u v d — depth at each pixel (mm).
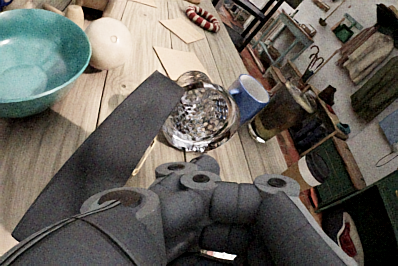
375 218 1591
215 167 104
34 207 77
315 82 2522
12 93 220
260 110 415
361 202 1764
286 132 2333
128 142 126
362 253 1516
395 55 1600
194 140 358
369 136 1831
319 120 2193
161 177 81
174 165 90
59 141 237
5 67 226
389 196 1222
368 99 1781
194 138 355
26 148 207
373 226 1586
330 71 2339
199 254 83
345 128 2017
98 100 306
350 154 1910
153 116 149
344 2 2161
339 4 2170
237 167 391
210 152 375
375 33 1693
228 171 372
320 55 2487
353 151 1967
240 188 70
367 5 1863
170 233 59
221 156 384
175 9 689
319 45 2510
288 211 54
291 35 2967
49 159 218
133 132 132
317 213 1798
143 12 550
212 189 69
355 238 1612
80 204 91
